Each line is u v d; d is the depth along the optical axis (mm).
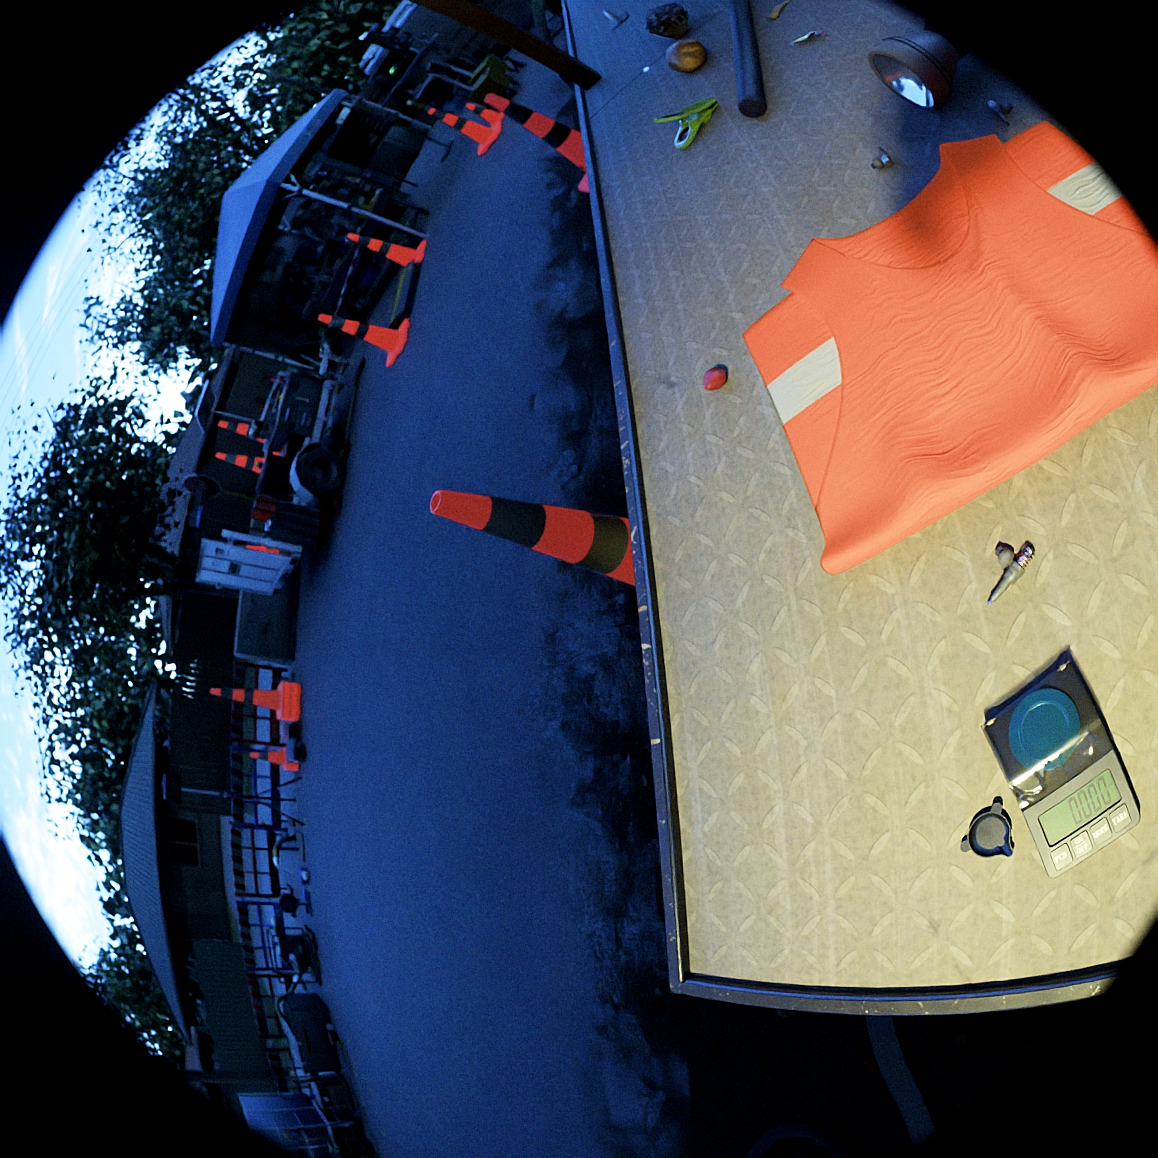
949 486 332
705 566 541
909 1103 839
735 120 603
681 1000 1514
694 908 469
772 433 504
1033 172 291
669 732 533
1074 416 262
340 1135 3298
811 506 462
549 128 2400
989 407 333
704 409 574
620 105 864
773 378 507
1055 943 229
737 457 532
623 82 883
